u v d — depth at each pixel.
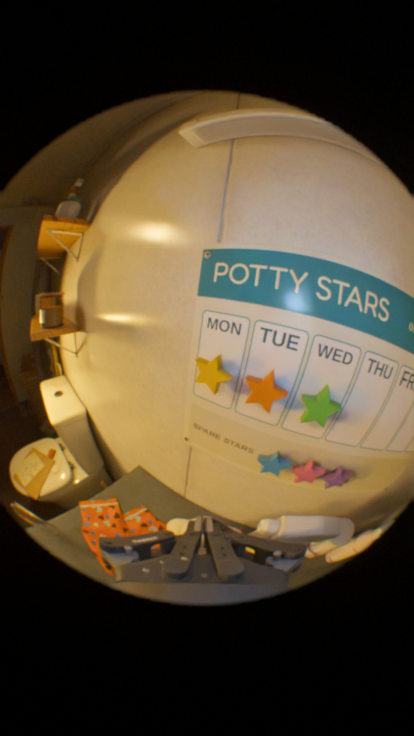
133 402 0.244
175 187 0.129
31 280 0.831
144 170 0.146
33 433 0.708
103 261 0.229
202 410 0.163
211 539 0.052
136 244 0.176
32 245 0.665
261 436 0.133
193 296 0.143
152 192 0.147
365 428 0.077
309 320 0.098
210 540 0.050
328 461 0.098
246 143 0.067
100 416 0.386
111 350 0.250
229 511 0.194
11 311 0.694
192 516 0.205
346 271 0.074
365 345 0.076
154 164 0.133
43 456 0.361
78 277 0.316
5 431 0.444
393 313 0.056
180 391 0.179
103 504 0.173
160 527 0.163
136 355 0.211
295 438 0.115
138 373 0.217
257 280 0.111
